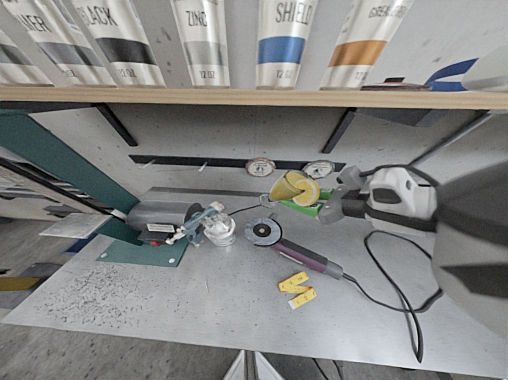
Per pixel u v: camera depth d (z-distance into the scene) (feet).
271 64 0.573
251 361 1.677
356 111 0.987
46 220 4.549
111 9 0.492
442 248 0.321
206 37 0.559
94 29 0.524
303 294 1.082
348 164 1.590
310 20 0.496
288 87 0.647
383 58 0.849
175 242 1.306
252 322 0.970
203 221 0.918
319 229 1.627
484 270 0.240
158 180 2.140
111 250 1.356
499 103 0.480
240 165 1.685
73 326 0.945
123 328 0.939
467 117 1.091
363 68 0.600
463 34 0.750
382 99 0.495
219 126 1.307
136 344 2.474
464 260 0.273
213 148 1.534
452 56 0.821
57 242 4.086
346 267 1.279
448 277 0.333
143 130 1.403
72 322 0.961
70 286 1.135
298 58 0.570
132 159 1.733
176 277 1.197
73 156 0.839
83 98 0.567
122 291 1.110
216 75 0.668
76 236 0.913
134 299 1.069
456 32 0.746
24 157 0.665
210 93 0.518
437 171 1.583
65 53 0.637
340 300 1.077
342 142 1.357
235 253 1.378
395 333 0.933
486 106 0.491
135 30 0.558
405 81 0.933
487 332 0.942
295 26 0.484
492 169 0.233
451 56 0.822
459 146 1.304
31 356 2.352
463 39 0.765
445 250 0.312
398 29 0.752
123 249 1.366
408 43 0.791
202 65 0.629
